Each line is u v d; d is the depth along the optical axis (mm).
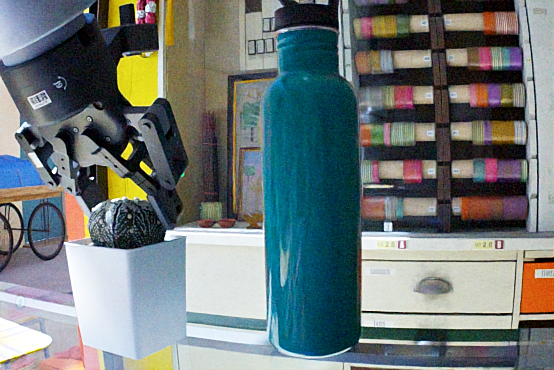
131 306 354
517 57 1198
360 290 373
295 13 355
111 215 368
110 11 1569
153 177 357
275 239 362
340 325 356
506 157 1335
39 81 284
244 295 1459
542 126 1156
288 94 349
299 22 355
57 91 292
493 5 1314
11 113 6299
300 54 357
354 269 363
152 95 1526
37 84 285
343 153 352
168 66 1527
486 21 1218
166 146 332
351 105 357
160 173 344
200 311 1512
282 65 367
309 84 347
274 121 356
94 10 1559
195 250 1504
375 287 1330
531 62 1157
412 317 1300
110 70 320
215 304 1493
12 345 363
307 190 348
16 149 6413
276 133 355
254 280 1446
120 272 354
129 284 352
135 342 357
